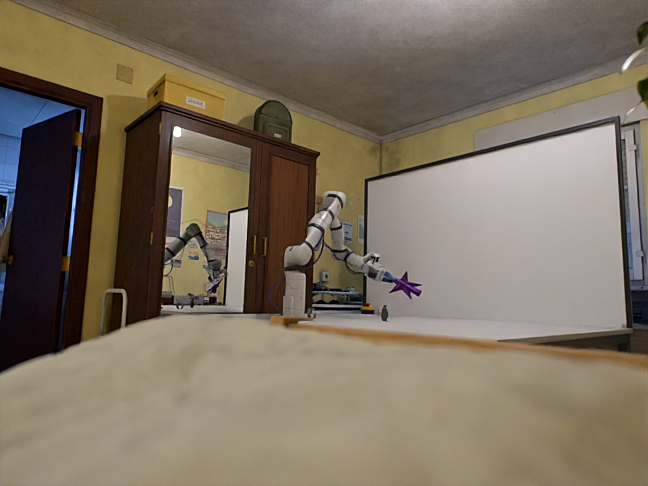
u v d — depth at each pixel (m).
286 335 0.423
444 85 3.631
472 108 4.023
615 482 0.174
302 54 3.224
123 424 0.300
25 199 3.118
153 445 0.215
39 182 3.039
